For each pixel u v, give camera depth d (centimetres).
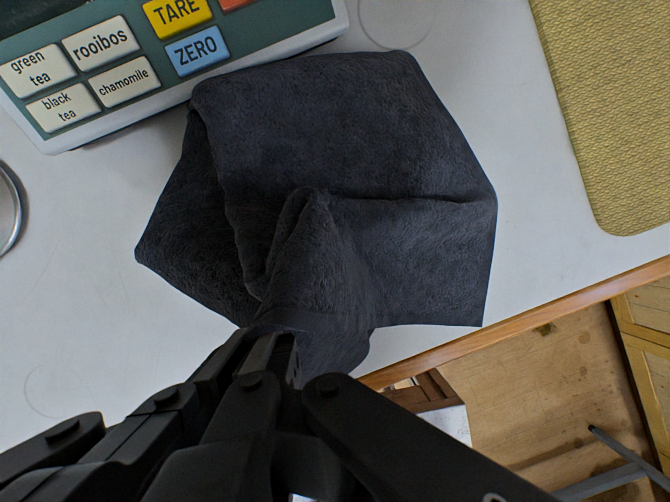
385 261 18.8
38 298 20.2
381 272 18.9
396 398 34.3
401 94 17.7
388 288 19.2
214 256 15.4
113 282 20.1
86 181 19.4
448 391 33.5
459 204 17.6
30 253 19.8
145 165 19.4
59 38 14.2
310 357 12.5
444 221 18.3
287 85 15.7
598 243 20.6
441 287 20.2
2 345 20.4
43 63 14.3
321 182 18.1
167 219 16.7
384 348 21.0
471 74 19.3
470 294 20.3
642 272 20.8
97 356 20.7
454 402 31.4
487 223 19.5
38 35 14.1
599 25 18.7
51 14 13.8
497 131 19.7
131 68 15.0
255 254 13.9
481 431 119.4
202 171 18.3
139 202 19.6
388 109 17.5
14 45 14.1
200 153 18.2
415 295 20.1
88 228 19.7
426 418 31.0
